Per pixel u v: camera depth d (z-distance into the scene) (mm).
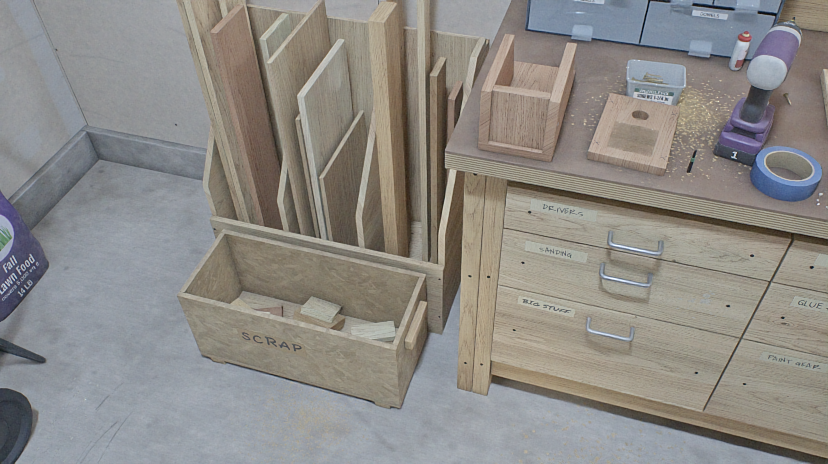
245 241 2039
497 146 1321
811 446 1721
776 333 1448
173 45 2271
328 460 1864
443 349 2102
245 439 1912
